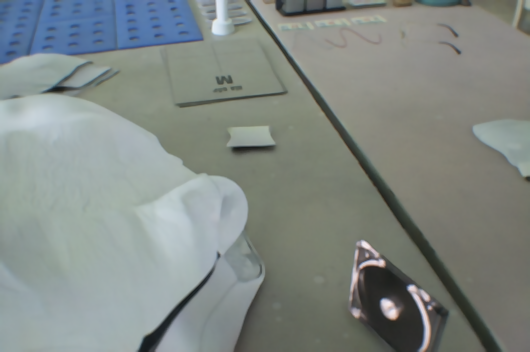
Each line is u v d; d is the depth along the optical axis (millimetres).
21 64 1288
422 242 870
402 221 933
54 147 701
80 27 1629
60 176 636
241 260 816
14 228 546
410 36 1551
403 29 1596
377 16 1685
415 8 1751
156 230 538
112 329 478
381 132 1122
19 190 610
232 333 668
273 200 944
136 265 516
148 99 1252
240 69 1362
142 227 542
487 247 840
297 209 923
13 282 474
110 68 1368
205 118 1177
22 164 663
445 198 942
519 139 1052
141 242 533
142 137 797
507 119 1133
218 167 1027
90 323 472
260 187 975
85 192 623
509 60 1417
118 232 535
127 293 494
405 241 855
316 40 1528
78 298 479
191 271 529
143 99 1252
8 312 446
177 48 1478
